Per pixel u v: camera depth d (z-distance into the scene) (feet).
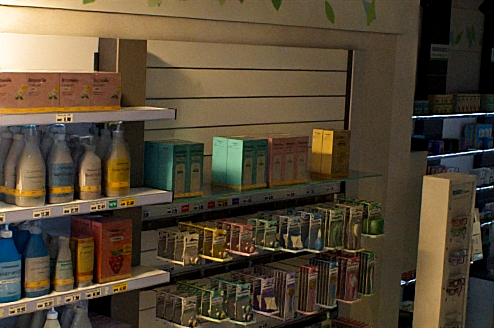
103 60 10.135
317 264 12.752
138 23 10.650
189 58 11.206
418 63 22.936
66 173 9.125
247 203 12.341
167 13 10.946
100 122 9.717
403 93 15.139
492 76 25.514
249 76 12.072
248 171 11.233
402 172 15.420
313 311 12.366
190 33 11.301
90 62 10.114
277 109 12.589
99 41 10.159
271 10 12.358
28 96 8.642
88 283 9.517
